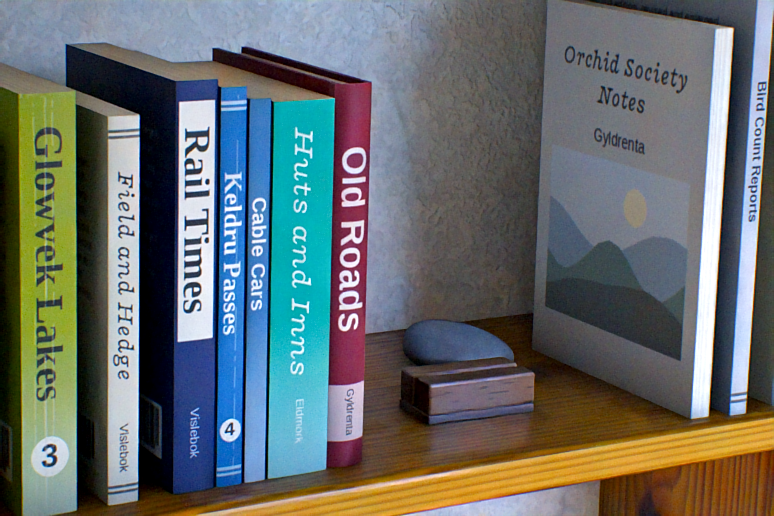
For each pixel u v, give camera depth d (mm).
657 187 1124
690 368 1113
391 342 1247
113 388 953
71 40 1137
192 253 959
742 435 1122
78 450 990
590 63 1167
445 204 1282
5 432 953
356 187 996
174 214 952
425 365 1122
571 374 1192
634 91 1134
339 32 1220
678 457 1102
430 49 1254
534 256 1324
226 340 977
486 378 1103
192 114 945
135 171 936
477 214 1295
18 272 921
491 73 1279
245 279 979
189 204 953
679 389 1122
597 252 1176
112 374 951
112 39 1149
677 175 1108
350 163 992
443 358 1178
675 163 1109
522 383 1113
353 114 988
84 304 968
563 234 1203
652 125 1123
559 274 1210
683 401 1120
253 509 976
